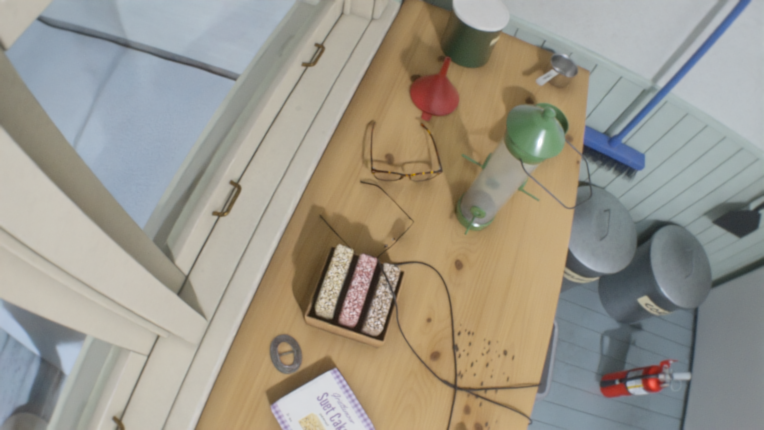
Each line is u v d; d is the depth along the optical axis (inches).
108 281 12.89
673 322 70.59
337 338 29.95
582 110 41.56
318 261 31.96
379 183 35.11
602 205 58.29
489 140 38.27
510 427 28.84
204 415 26.62
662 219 62.01
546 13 41.67
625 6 36.98
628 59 42.08
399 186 35.24
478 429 28.56
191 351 24.14
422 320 31.22
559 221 35.98
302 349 29.33
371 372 29.32
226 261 26.58
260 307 30.07
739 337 56.91
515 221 35.39
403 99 38.79
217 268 26.33
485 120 39.12
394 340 30.40
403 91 39.17
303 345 29.45
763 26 30.48
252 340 29.10
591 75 45.77
